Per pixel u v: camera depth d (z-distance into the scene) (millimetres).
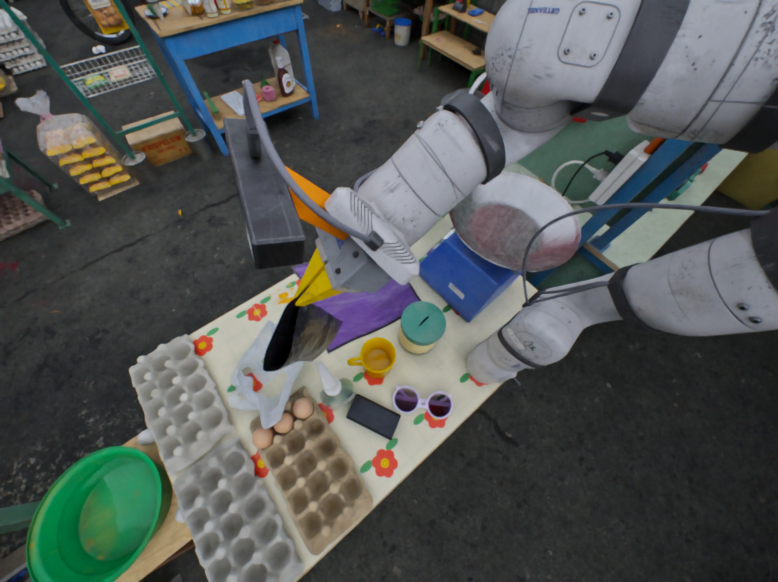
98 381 1312
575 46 149
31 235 1691
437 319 634
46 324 1432
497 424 1287
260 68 2696
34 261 1606
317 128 2275
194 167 2015
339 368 693
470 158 203
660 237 798
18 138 2113
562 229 570
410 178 217
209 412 616
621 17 141
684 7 132
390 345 642
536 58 157
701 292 243
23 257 1616
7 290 1514
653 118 161
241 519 547
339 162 2090
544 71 158
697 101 144
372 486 581
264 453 576
